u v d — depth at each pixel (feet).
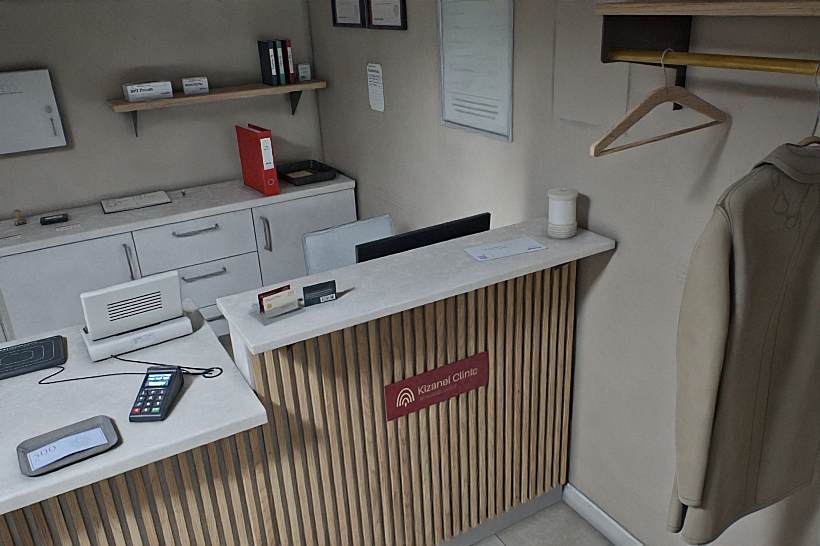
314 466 6.124
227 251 10.868
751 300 4.066
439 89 8.673
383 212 11.014
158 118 11.108
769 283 4.066
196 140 11.524
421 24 8.684
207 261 10.754
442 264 6.139
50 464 4.755
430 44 8.610
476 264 6.100
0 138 9.813
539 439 7.624
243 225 10.864
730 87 5.116
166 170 11.433
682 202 5.756
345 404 6.080
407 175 9.987
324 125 12.344
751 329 4.175
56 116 10.081
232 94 10.765
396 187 10.393
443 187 9.162
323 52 11.609
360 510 6.624
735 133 5.170
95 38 10.295
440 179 9.182
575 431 7.851
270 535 6.122
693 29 5.275
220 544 5.880
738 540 6.093
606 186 6.492
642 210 6.167
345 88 11.170
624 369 6.876
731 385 4.144
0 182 10.270
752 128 5.039
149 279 6.016
